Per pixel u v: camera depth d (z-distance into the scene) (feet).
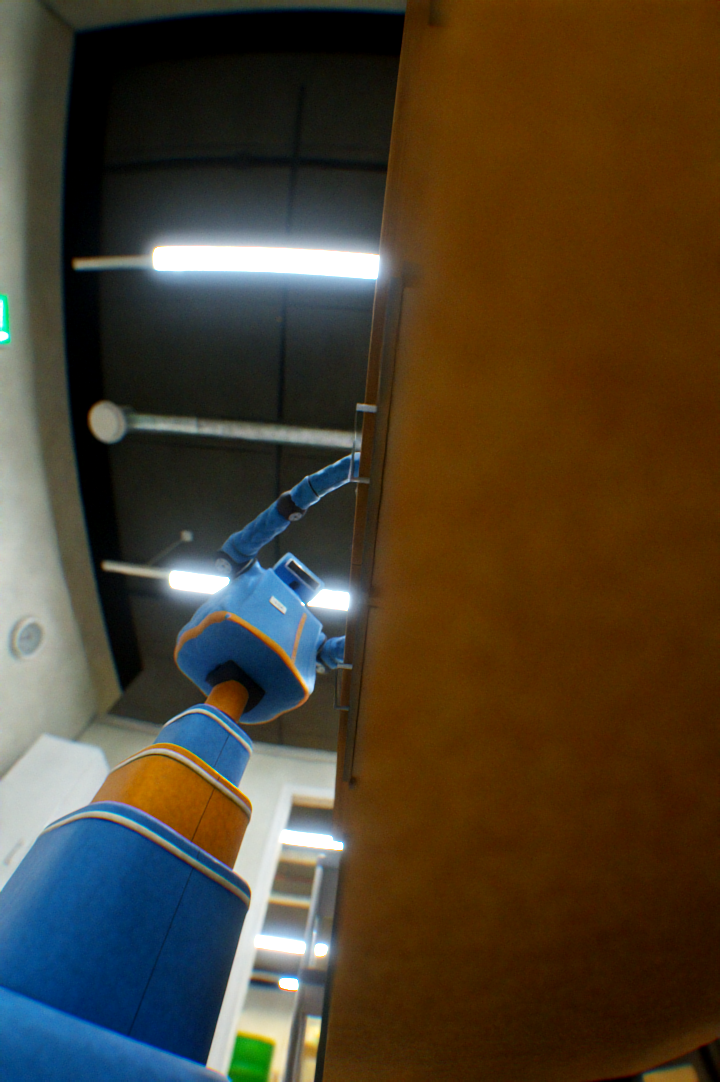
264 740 15.288
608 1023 1.108
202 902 1.669
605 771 0.502
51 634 9.516
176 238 9.056
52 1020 0.836
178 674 14.214
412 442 0.352
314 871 19.104
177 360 10.213
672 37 0.215
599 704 0.456
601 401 0.332
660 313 0.302
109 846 1.540
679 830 0.563
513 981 0.844
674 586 0.395
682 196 0.265
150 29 6.273
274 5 5.906
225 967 1.555
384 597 0.410
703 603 0.401
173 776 2.120
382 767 0.505
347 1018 1.032
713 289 0.290
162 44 6.797
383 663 0.441
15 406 7.666
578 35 0.223
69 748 8.589
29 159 6.286
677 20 0.208
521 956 0.766
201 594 12.873
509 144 0.261
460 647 0.430
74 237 8.199
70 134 7.040
